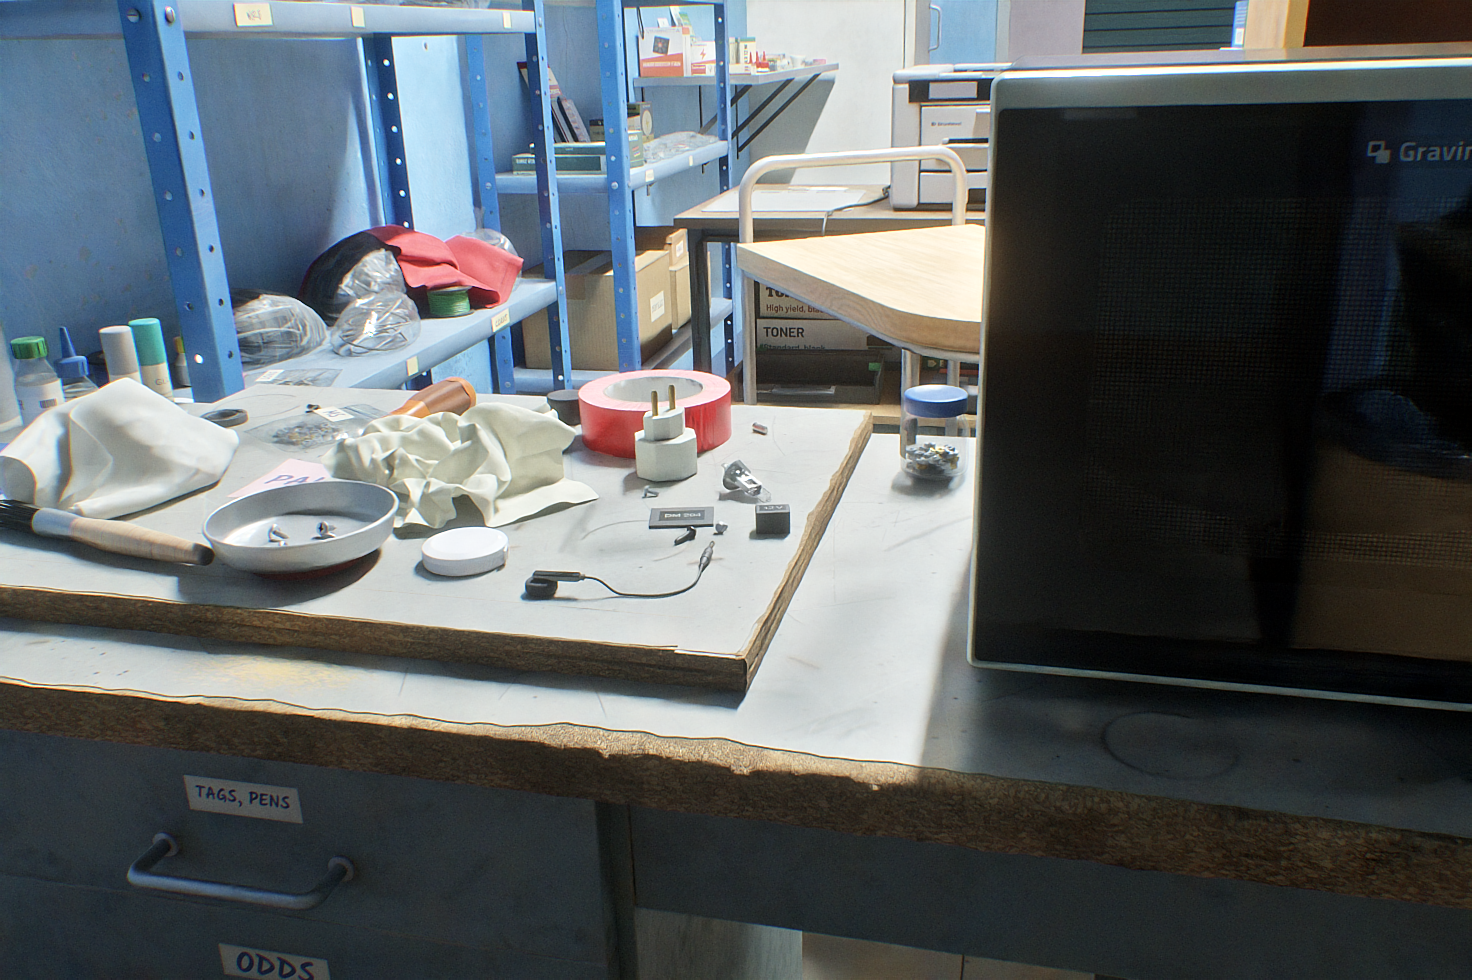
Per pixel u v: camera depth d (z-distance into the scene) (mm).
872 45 4407
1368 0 2104
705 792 572
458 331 1686
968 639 608
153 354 1076
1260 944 567
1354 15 2117
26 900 737
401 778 635
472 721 607
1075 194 524
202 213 1156
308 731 618
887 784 548
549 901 639
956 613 705
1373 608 554
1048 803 531
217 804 672
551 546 763
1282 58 550
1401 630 554
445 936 665
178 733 640
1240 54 652
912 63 4401
